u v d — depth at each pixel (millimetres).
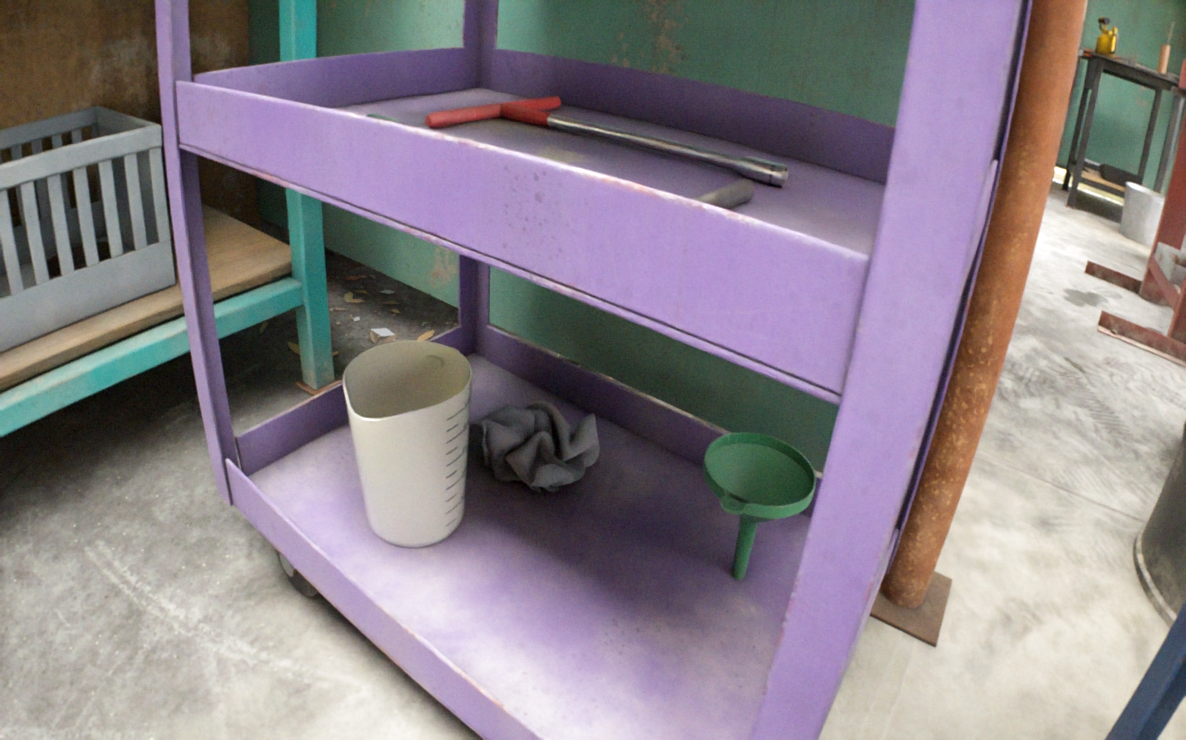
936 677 660
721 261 246
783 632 274
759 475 613
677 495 717
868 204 488
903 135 193
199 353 561
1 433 599
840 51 634
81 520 702
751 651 547
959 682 654
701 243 249
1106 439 1124
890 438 224
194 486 794
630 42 764
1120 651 683
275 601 665
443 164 314
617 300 279
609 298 281
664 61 747
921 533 702
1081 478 1005
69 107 954
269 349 1110
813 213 443
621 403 806
